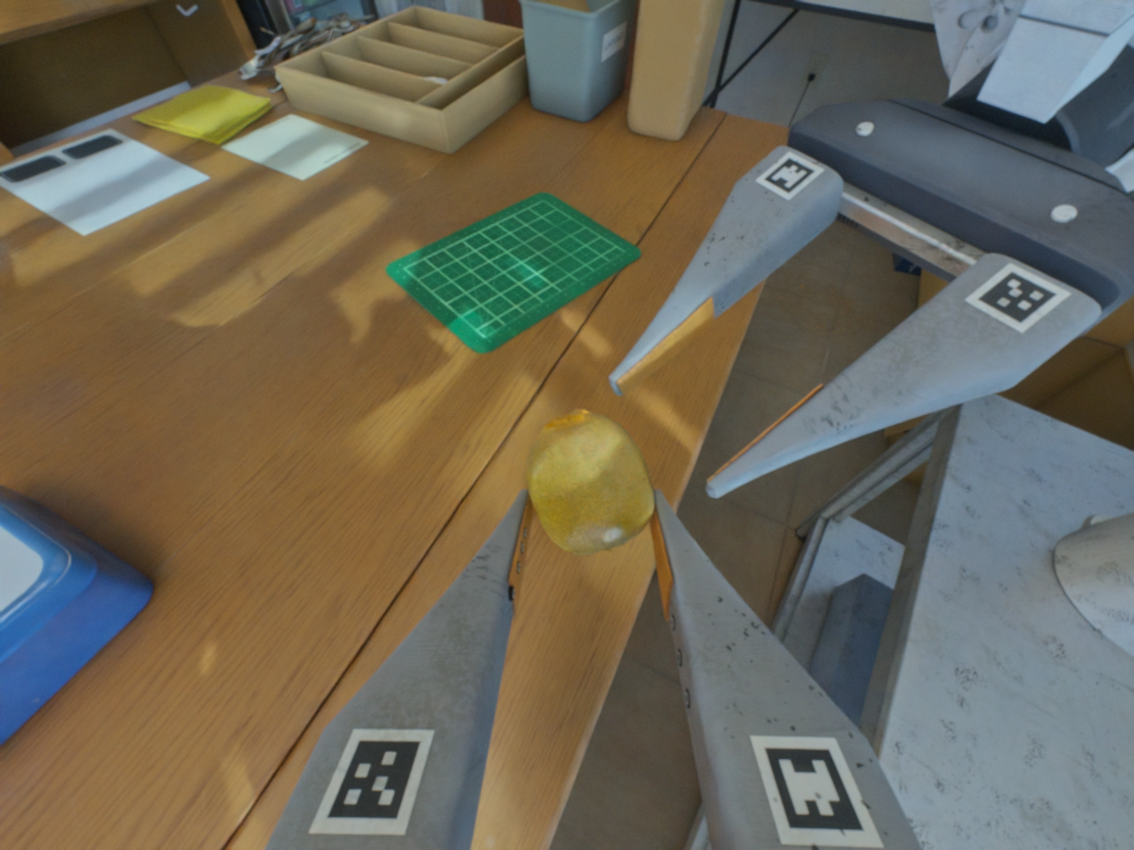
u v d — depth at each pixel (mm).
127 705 267
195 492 341
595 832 810
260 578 309
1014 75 145
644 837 809
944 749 422
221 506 336
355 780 92
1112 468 601
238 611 297
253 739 260
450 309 457
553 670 284
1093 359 1169
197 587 304
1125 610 465
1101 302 139
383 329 442
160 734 260
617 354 435
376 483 351
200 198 550
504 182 597
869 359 151
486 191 584
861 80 1862
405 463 361
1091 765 421
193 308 447
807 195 178
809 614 885
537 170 617
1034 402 1317
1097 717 442
